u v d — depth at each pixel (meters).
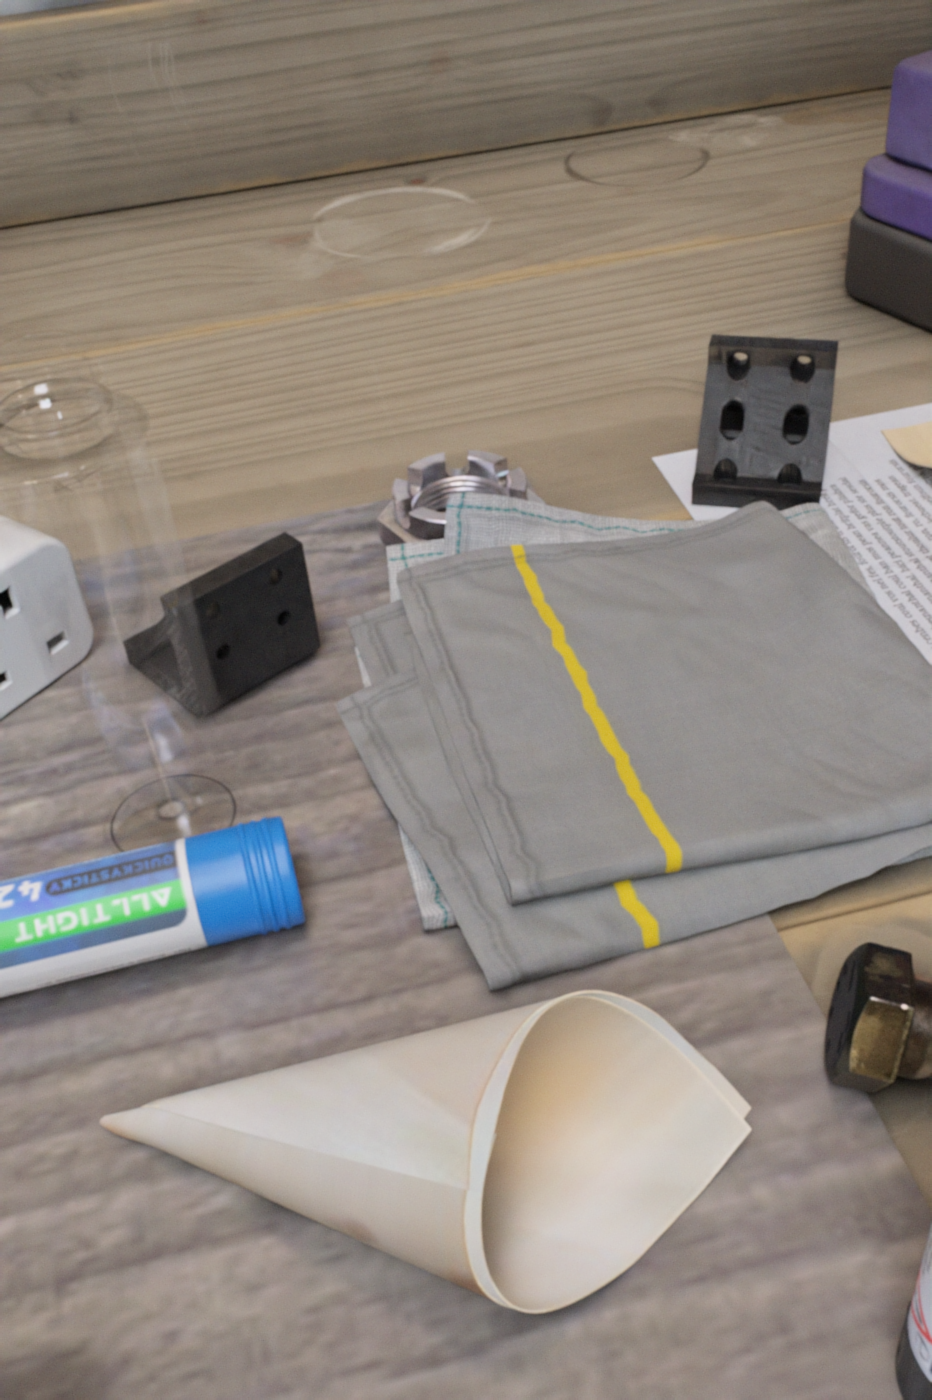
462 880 0.323
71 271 0.637
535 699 0.373
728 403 0.457
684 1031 0.300
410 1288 0.261
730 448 0.454
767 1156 0.277
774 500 0.448
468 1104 0.239
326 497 0.476
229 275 0.621
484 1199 0.273
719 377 0.457
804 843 0.325
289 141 0.688
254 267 0.626
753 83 0.728
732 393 0.456
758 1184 0.272
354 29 0.664
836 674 0.372
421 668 0.389
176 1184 0.281
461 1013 0.308
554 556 0.425
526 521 0.429
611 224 0.636
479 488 0.456
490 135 0.711
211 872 0.312
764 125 0.719
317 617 0.422
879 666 0.368
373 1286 0.262
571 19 0.686
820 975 0.311
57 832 0.359
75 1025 0.312
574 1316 0.255
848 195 0.643
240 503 0.477
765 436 0.452
